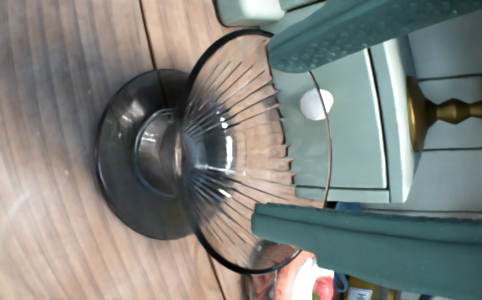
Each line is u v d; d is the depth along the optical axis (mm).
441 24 281
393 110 217
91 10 157
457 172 323
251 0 217
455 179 327
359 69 224
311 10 233
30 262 126
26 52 128
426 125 261
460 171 319
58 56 144
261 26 272
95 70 162
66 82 148
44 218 136
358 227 60
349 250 60
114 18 170
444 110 246
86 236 154
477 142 292
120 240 171
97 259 158
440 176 343
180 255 204
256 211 97
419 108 252
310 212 74
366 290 387
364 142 242
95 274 155
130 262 174
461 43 270
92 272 154
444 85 306
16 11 120
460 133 307
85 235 154
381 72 214
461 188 323
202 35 226
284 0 242
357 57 222
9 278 114
